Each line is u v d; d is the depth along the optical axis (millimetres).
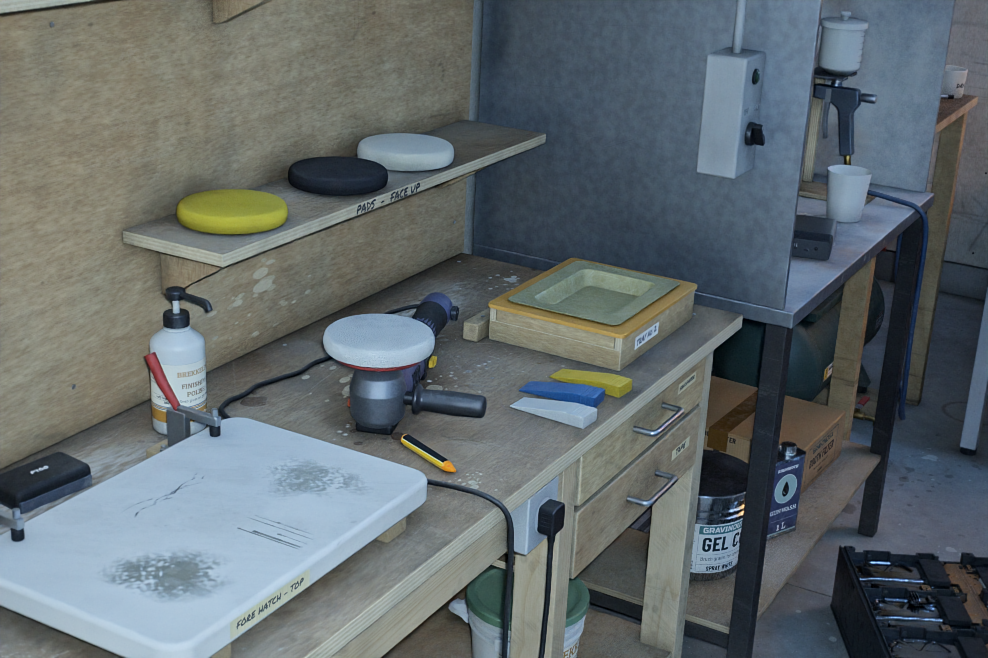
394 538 1694
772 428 2592
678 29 2461
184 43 1935
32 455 1852
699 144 2399
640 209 2593
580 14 2543
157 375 1811
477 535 1748
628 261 2635
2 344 1764
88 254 1861
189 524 1584
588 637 2703
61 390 1870
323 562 1545
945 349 4876
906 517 3712
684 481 2550
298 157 2213
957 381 4609
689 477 2543
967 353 4850
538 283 2383
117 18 1817
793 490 3094
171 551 1527
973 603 3062
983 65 5138
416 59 2447
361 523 1607
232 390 2077
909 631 2935
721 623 2776
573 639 2446
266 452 1761
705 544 2885
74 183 1813
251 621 1448
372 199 2106
